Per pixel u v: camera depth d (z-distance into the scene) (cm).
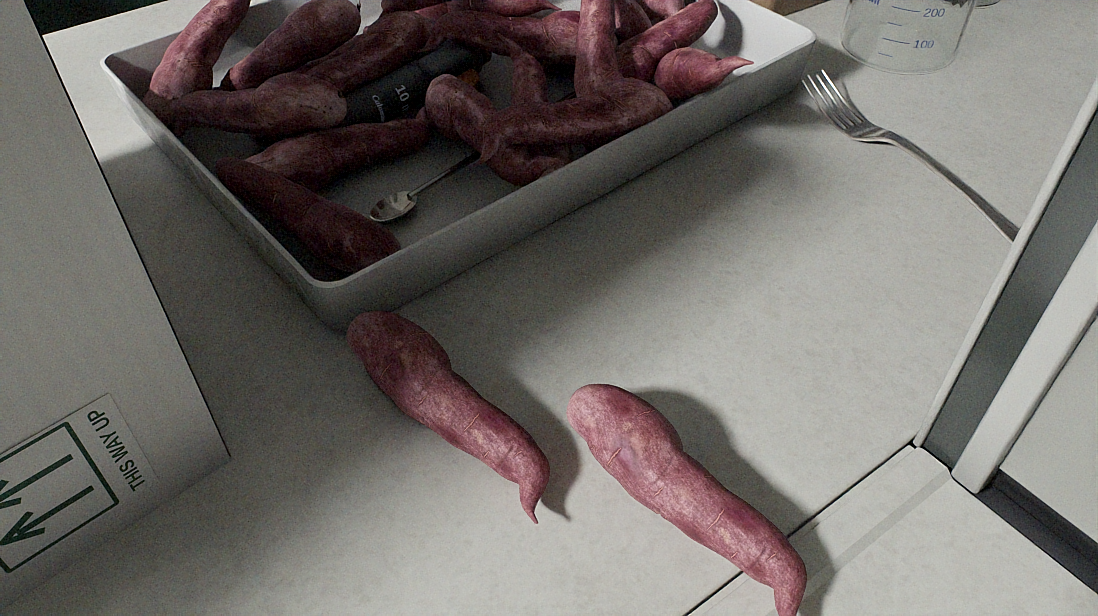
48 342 27.9
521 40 53.8
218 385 39.8
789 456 37.0
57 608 32.3
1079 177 26.8
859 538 34.0
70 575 33.2
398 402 37.1
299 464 36.7
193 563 33.5
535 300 43.6
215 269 45.2
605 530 34.6
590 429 35.2
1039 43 61.9
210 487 35.9
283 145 46.9
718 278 44.8
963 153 52.5
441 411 36.0
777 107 56.0
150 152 52.5
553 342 41.6
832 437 37.7
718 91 50.2
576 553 33.8
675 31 54.9
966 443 35.3
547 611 32.2
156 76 52.0
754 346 41.5
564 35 53.4
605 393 35.4
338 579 33.1
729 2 58.8
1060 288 28.5
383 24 53.4
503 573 33.3
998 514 35.2
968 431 34.9
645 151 49.0
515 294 43.9
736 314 43.0
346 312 40.3
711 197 49.5
